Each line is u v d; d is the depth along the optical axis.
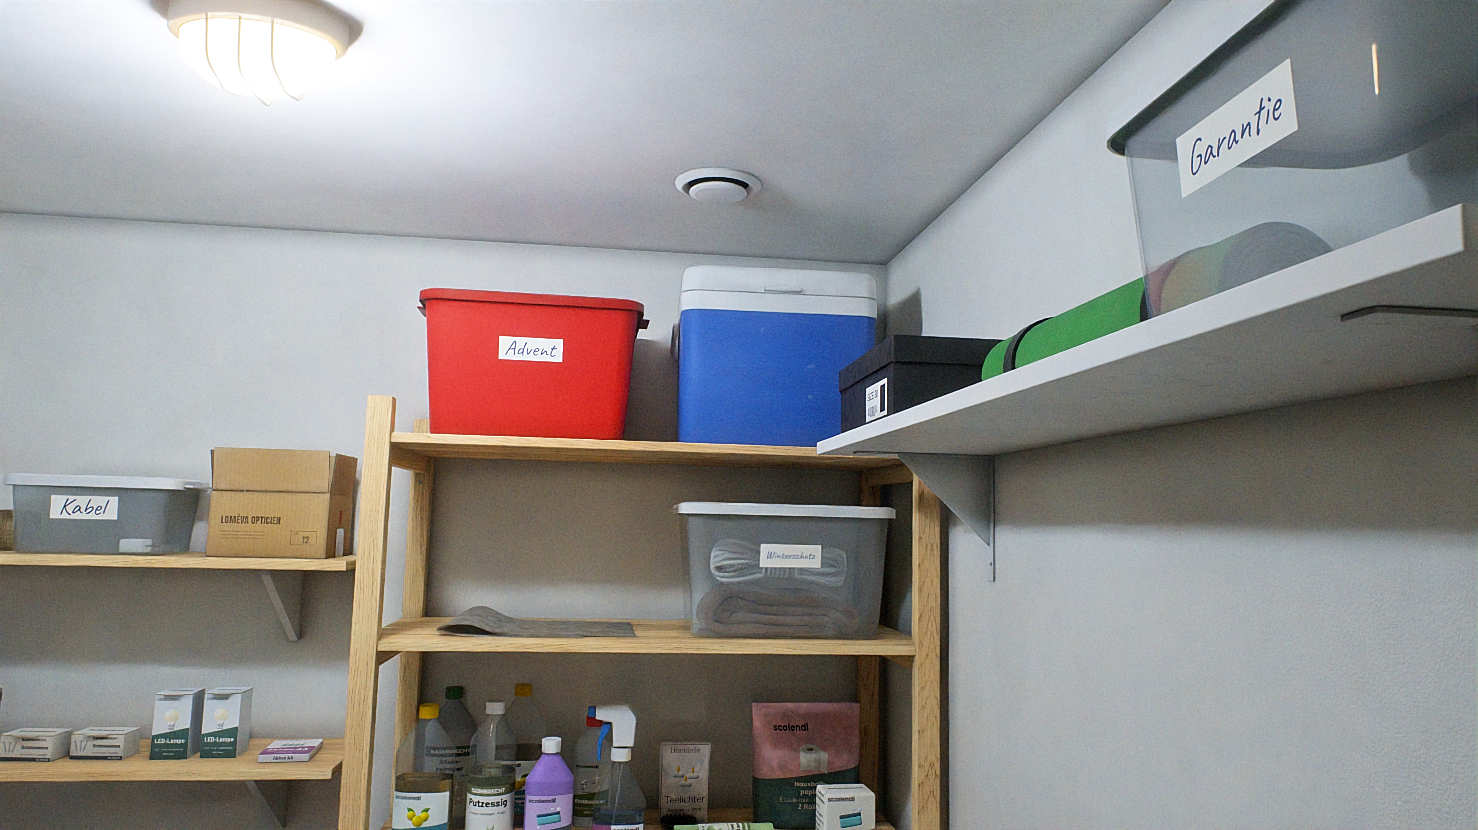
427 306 1.657
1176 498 0.998
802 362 1.738
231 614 1.878
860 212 1.772
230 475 1.710
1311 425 0.809
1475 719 0.646
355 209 1.829
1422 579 0.692
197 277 1.939
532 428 1.665
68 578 1.848
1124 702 1.083
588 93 1.305
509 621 1.760
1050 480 1.287
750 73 1.235
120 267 1.923
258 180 1.682
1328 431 0.789
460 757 1.779
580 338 1.683
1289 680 0.823
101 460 1.879
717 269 1.743
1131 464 1.087
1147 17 1.077
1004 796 1.395
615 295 2.042
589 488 1.991
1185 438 0.986
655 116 1.374
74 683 1.829
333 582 1.908
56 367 1.887
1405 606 0.706
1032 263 1.370
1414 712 0.695
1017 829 1.347
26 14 1.132
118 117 1.425
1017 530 1.385
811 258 2.087
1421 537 0.695
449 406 1.644
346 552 1.853
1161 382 0.722
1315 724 0.791
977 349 1.267
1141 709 1.048
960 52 1.167
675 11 1.089
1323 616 0.787
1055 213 1.303
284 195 1.758
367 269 1.983
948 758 1.626
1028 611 1.339
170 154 1.569
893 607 1.972
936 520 1.655
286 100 1.351
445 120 1.406
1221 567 0.920
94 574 1.855
